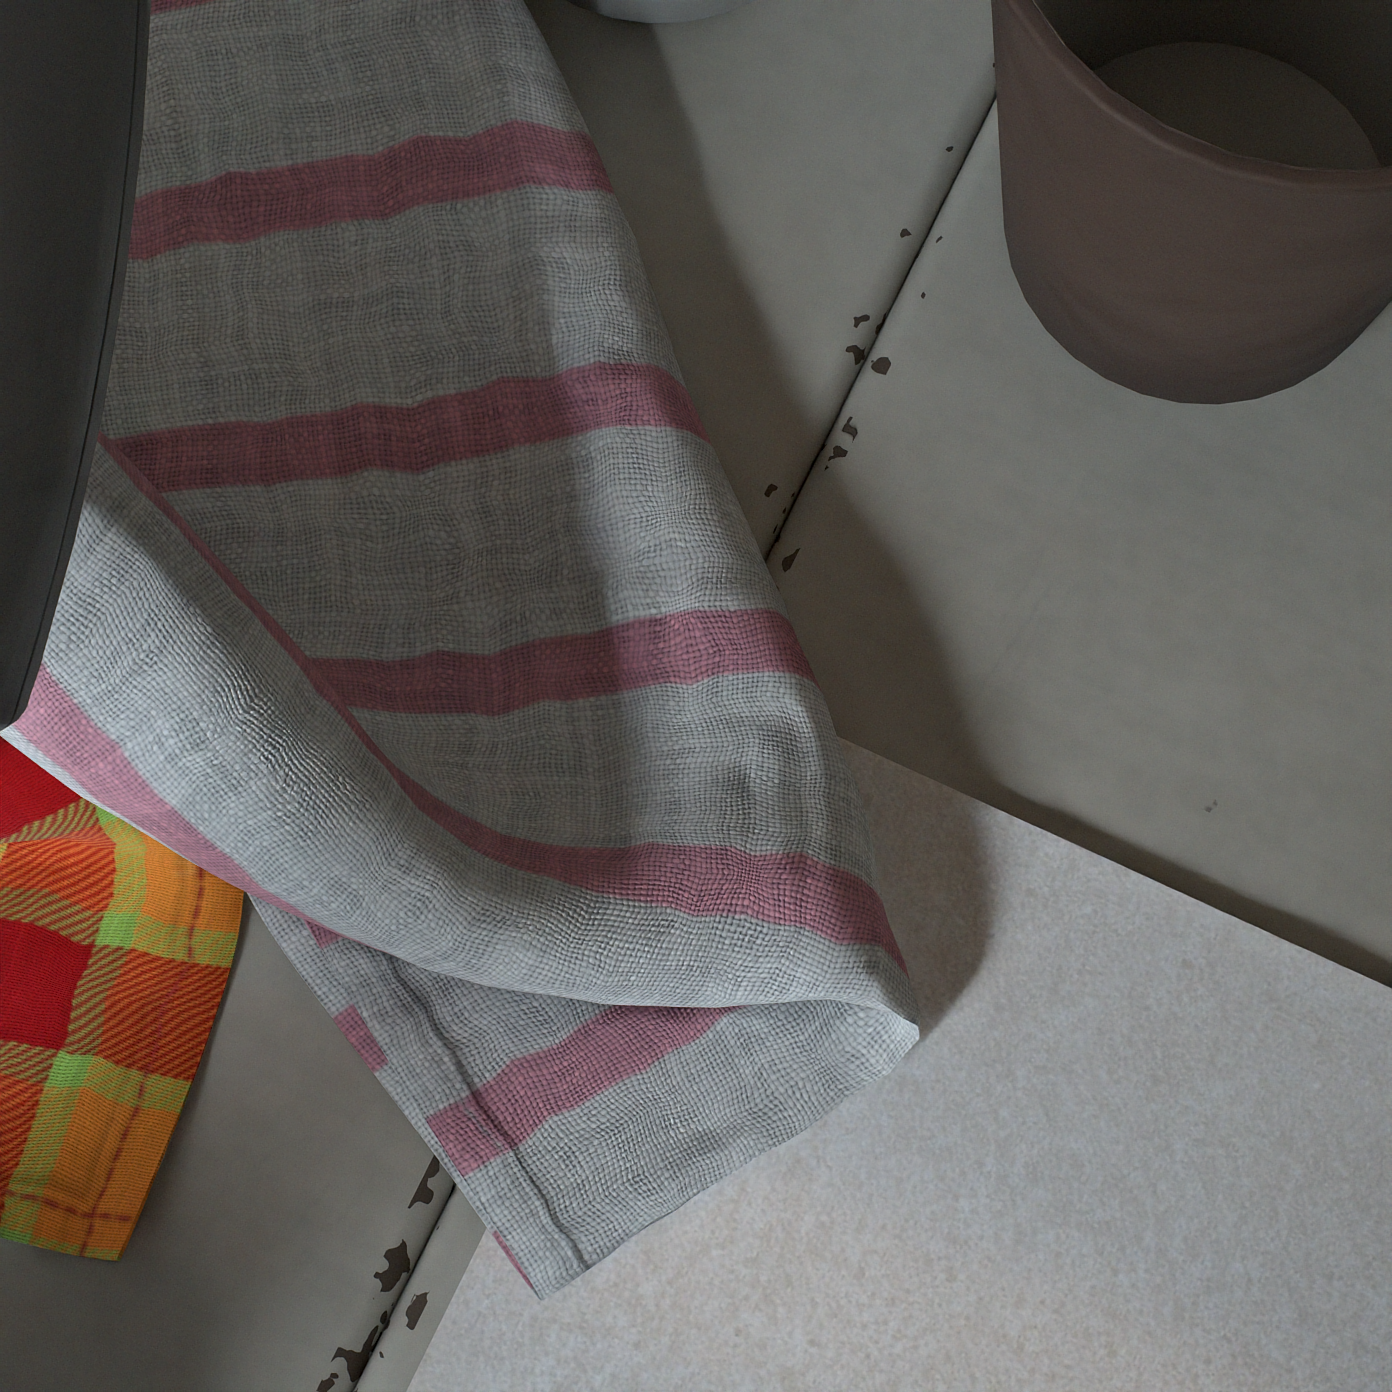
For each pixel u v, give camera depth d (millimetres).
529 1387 511
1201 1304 516
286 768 484
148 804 485
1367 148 559
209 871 497
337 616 538
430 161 549
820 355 556
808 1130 522
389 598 539
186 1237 519
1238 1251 518
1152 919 530
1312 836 537
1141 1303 516
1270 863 536
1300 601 547
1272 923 534
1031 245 529
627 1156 513
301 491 543
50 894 531
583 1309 514
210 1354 515
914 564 548
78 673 474
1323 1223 519
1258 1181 521
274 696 484
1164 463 552
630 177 564
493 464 540
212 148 556
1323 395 556
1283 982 528
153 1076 524
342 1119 524
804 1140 521
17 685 248
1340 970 529
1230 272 487
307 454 544
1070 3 538
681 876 506
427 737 528
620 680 528
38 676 473
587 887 503
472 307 544
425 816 497
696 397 554
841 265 560
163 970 528
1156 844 537
